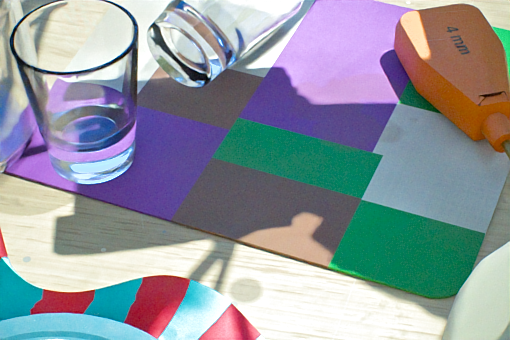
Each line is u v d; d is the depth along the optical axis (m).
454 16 0.484
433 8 0.490
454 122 0.462
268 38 0.512
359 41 0.509
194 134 0.466
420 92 0.475
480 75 0.454
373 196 0.437
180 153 0.457
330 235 0.423
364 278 0.408
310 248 0.418
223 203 0.436
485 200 0.434
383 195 0.437
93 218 0.434
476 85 0.450
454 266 0.410
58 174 0.450
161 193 0.441
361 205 0.434
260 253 0.419
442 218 0.428
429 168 0.448
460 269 0.409
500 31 0.513
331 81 0.489
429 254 0.415
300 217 0.430
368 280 0.408
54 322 0.279
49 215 0.436
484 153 0.454
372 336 0.390
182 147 0.460
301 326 0.394
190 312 0.364
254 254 0.419
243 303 0.402
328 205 0.434
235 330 0.351
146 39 0.514
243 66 0.498
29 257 0.420
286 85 0.488
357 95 0.482
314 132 0.465
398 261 0.412
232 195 0.439
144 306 0.370
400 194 0.438
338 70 0.494
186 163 0.453
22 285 0.344
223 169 0.450
